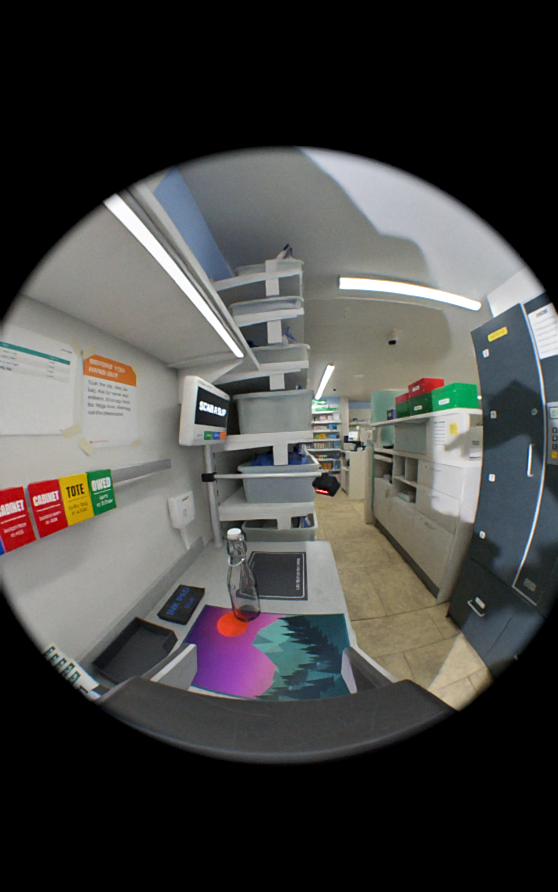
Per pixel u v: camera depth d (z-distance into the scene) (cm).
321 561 53.0
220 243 65.8
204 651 24.2
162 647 23.2
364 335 172.1
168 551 44.4
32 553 12.6
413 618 95.1
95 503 22.4
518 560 45.4
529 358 39.0
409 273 80.9
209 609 34.9
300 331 74.6
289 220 55.1
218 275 74.1
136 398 36.6
